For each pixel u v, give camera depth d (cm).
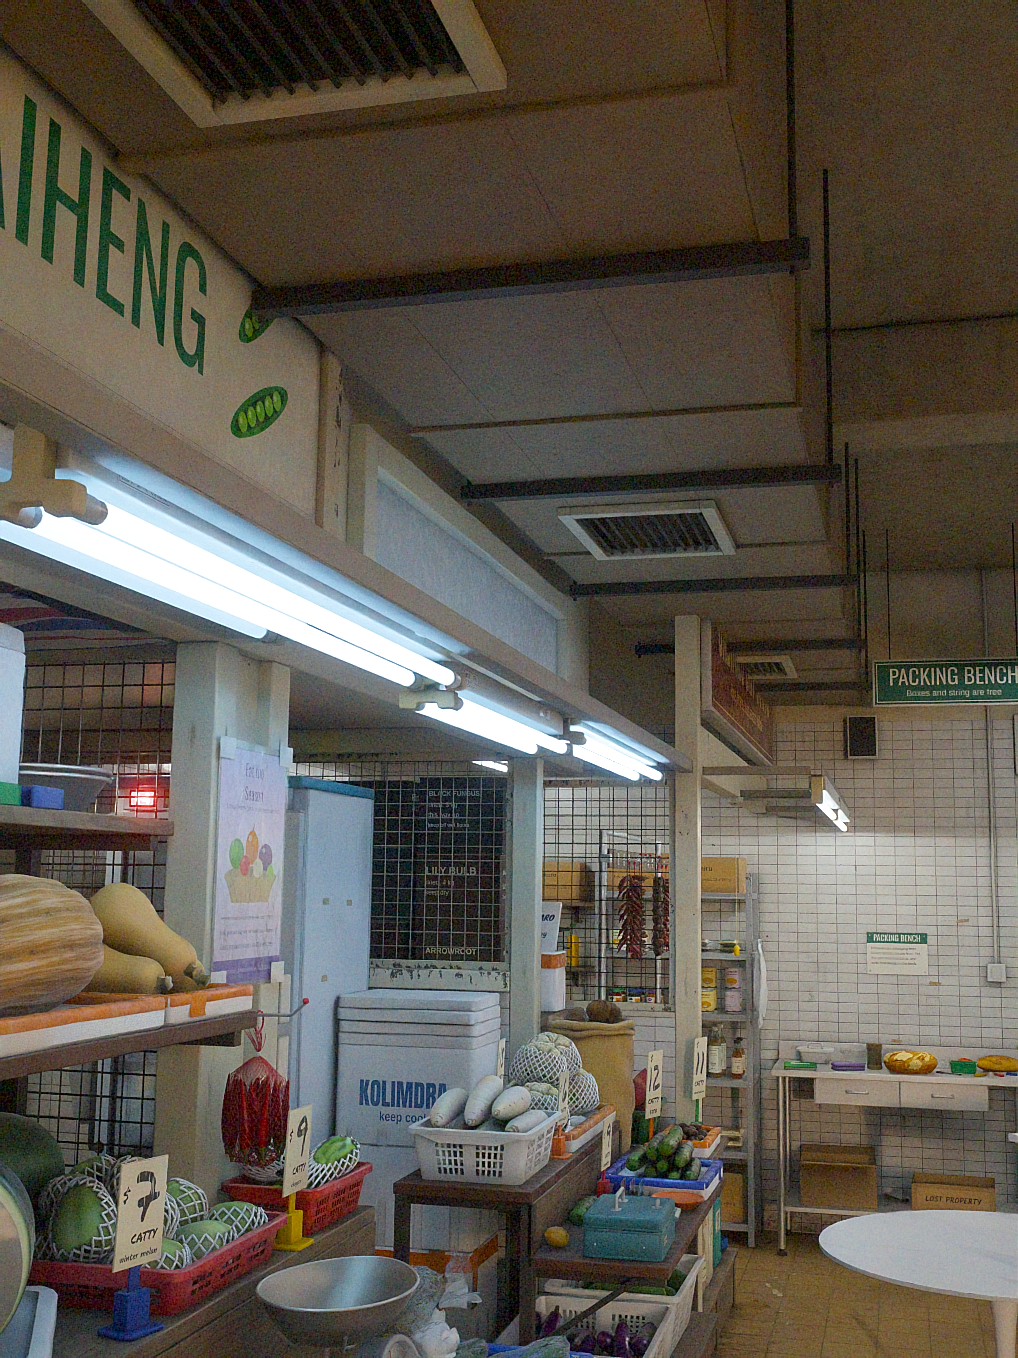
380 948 473.8
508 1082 444.2
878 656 770.0
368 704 328.0
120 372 197.2
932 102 313.5
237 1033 226.7
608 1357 323.3
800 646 566.7
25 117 176.7
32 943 179.9
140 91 178.9
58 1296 194.3
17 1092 236.0
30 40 168.3
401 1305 197.3
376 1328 195.0
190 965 217.7
